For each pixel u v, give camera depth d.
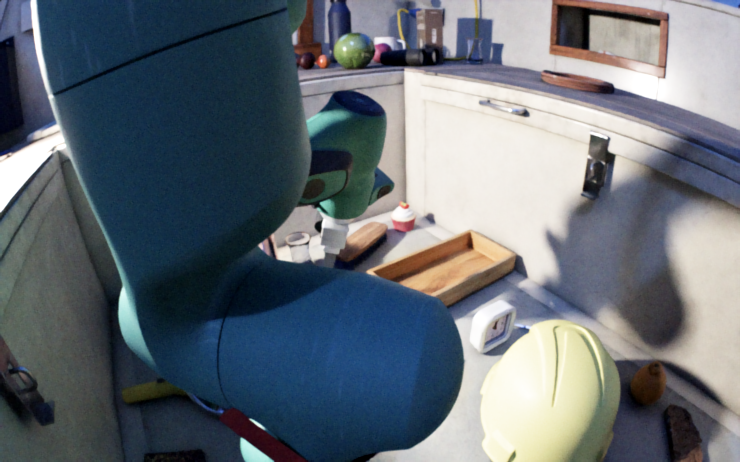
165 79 0.098
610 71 0.928
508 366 0.473
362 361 0.182
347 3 1.459
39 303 0.371
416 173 1.116
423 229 1.077
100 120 0.098
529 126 0.729
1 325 0.246
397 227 1.068
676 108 0.703
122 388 0.553
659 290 0.559
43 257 0.431
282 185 0.148
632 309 0.622
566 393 0.390
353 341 0.187
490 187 0.883
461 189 0.973
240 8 0.103
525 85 0.730
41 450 0.227
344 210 0.562
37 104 0.937
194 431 0.524
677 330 0.533
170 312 0.179
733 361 0.420
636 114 0.533
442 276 0.862
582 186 0.663
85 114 0.096
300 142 0.155
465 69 1.018
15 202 0.331
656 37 0.884
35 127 0.965
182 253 0.134
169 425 0.528
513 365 0.464
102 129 0.100
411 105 1.035
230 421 0.225
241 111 0.120
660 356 0.574
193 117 0.109
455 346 0.203
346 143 0.467
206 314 0.203
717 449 0.365
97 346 0.581
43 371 0.314
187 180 0.119
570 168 0.675
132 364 0.644
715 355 0.457
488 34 1.287
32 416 0.242
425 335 0.190
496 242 0.919
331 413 0.183
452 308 0.782
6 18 0.699
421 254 0.882
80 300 0.569
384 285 0.218
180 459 0.458
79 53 0.083
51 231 0.496
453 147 0.949
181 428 0.526
